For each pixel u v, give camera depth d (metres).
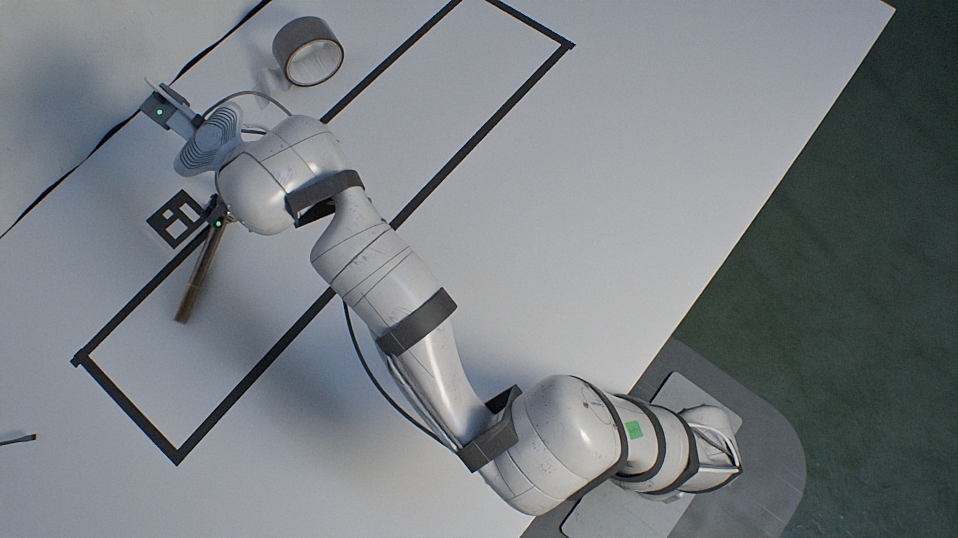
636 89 1.028
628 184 0.962
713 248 0.922
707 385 1.260
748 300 1.645
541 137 0.995
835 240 1.705
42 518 0.792
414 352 0.560
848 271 1.671
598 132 0.997
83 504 0.799
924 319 1.617
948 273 1.665
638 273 0.909
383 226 0.569
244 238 0.938
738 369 1.578
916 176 1.778
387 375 0.860
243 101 1.030
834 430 1.517
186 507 0.798
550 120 1.007
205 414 0.842
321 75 1.036
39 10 0.803
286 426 0.836
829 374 1.569
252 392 0.853
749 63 1.046
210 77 1.051
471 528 0.786
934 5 2.029
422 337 0.554
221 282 0.913
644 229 0.934
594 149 0.986
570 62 1.049
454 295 0.900
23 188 0.940
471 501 0.798
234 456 0.822
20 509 0.796
